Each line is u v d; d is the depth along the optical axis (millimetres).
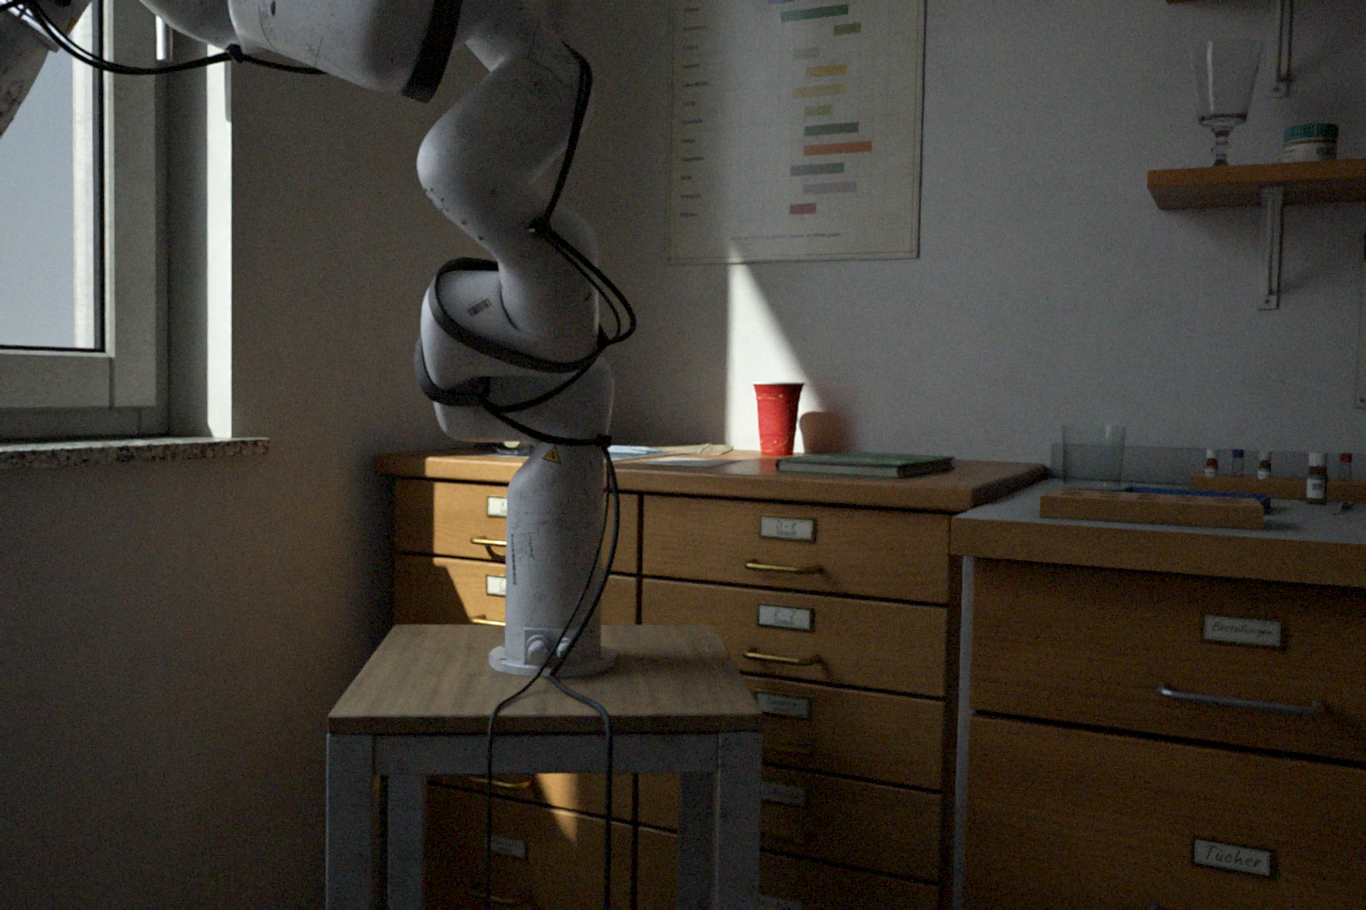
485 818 1605
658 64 1982
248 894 1499
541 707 1029
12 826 1207
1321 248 1572
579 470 1143
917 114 1793
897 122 1807
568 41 2055
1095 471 1689
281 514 1524
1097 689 1150
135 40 1396
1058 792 1170
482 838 1608
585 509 1151
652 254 2001
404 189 1716
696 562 1453
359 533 1659
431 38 893
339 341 1607
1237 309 1619
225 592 1445
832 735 1385
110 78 1370
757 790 1027
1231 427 1627
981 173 1760
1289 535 1077
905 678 1345
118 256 1387
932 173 1791
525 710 1019
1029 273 1736
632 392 2027
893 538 1345
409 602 1646
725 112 1929
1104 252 1690
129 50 1389
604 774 1521
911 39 1793
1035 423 1740
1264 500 1284
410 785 1337
